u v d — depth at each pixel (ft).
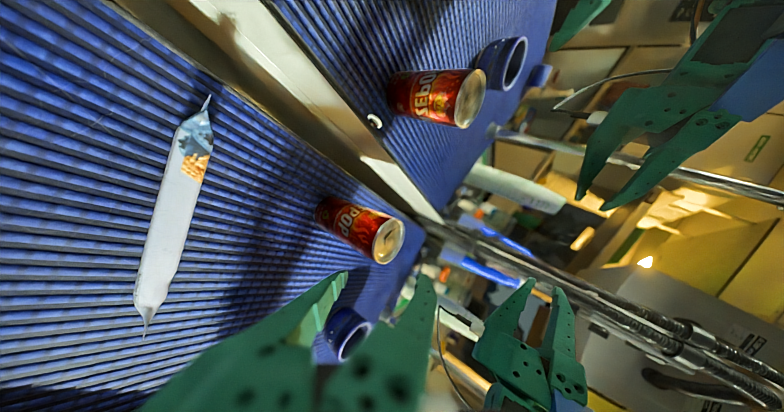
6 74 0.241
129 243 0.393
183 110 0.392
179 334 0.513
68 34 0.269
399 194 1.401
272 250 0.659
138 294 0.321
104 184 0.342
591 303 1.005
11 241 0.284
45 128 0.280
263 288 0.678
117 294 0.399
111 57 0.306
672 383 1.116
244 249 0.582
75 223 0.330
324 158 0.703
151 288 0.331
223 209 0.510
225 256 0.546
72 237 0.332
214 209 0.494
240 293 0.614
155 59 0.341
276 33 0.373
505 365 0.407
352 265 1.062
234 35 0.458
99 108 0.314
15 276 0.296
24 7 0.236
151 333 0.466
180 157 0.310
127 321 0.422
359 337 1.080
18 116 0.259
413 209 1.746
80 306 0.363
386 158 0.777
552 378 0.368
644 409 1.270
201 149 0.327
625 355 1.398
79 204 0.328
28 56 0.250
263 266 0.649
